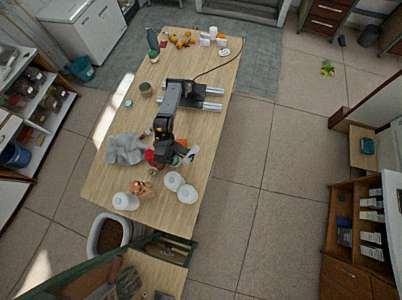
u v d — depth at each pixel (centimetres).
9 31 175.0
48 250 161.3
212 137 120.3
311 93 233.6
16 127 156.4
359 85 239.2
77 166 198.7
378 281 97.4
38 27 200.8
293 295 144.6
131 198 93.9
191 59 146.9
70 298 51.7
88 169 197.4
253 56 258.9
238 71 248.0
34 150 195.5
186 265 96.3
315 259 156.3
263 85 238.5
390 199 105.2
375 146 177.3
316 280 148.7
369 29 263.1
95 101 234.2
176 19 296.1
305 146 204.8
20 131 206.3
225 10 285.3
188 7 310.0
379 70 251.3
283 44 269.9
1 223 159.4
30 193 184.7
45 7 193.9
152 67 144.6
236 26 286.0
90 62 251.2
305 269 153.1
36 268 155.1
